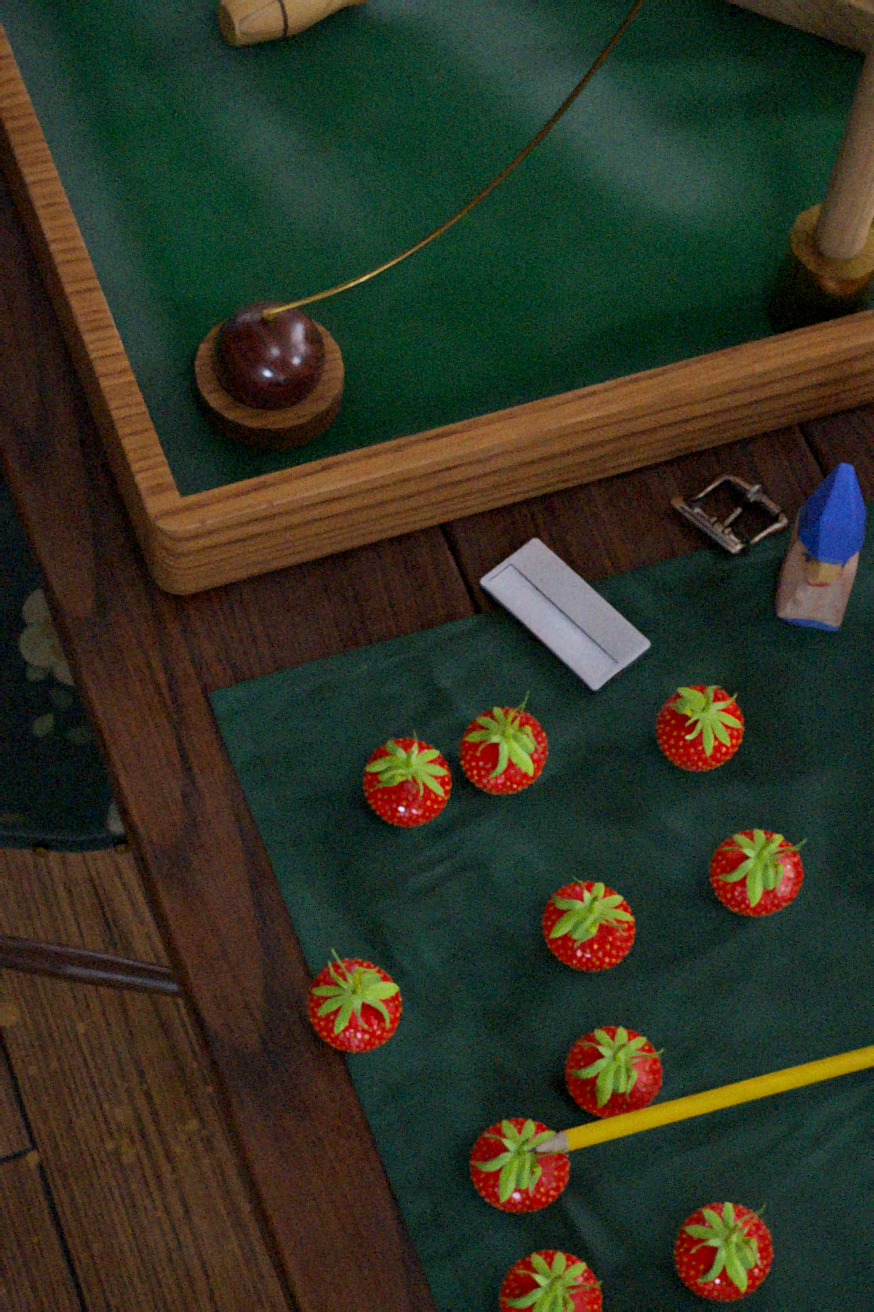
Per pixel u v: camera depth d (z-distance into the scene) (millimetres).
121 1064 1695
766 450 1088
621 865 990
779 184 1135
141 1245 1638
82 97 1136
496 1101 942
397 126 1139
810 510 1009
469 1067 948
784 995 968
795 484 1081
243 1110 936
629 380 1034
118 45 1152
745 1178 933
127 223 1104
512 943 973
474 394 1072
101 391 1020
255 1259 1638
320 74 1150
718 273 1109
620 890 985
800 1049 958
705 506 1073
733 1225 889
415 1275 910
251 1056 946
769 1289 914
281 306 1020
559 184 1128
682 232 1119
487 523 1063
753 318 1099
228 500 996
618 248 1113
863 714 1028
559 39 1169
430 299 1094
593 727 1018
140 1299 1621
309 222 1110
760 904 958
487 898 981
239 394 1036
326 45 1159
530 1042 954
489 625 1039
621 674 1031
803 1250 921
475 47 1163
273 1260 928
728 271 1110
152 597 1037
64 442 1071
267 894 978
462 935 973
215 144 1128
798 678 1034
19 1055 1694
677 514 1070
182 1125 1677
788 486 1080
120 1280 1626
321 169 1124
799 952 977
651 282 1105
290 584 1044
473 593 1049
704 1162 935
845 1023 964
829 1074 934
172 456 1048
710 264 1112
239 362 1027
